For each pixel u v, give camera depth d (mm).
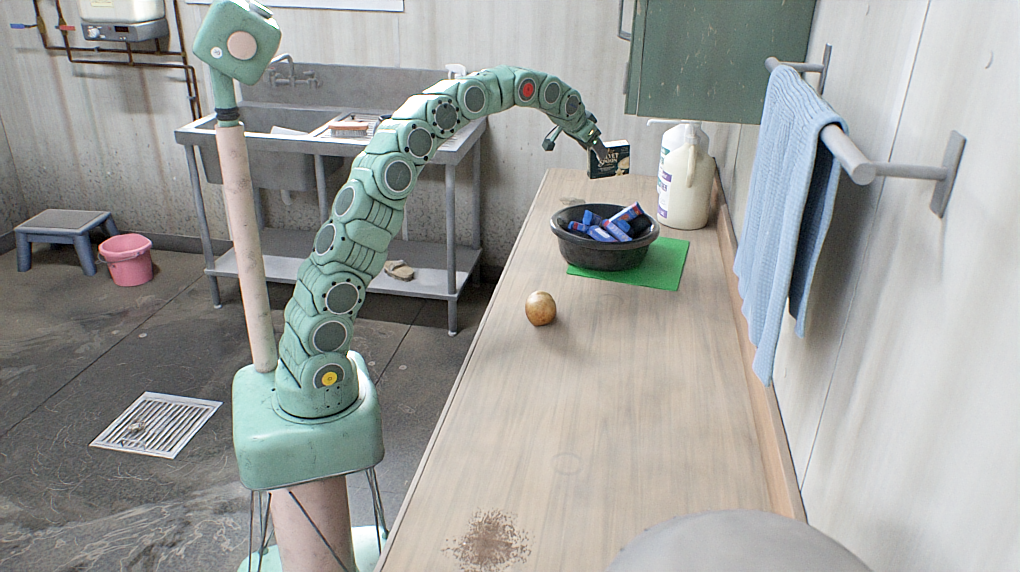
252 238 1439
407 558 1051
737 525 591
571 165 3453
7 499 2309
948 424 630
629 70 1381
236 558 2135
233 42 1217
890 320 792
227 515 2287
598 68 3231
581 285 1854
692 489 1196
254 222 1434
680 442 1304
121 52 3544
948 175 669
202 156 3145
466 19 3230
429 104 1411
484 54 3287
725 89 1365
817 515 981
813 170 889
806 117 845
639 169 3406
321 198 3108
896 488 728
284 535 1562
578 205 2067
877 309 835
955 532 596
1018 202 551
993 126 601
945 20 717
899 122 820
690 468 1242
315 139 2976
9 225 3989
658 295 1816
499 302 1760
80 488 2368
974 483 574
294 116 3455
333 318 1379
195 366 3032
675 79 1373
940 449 640
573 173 2667
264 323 1527
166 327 3307
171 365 3033
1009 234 560
